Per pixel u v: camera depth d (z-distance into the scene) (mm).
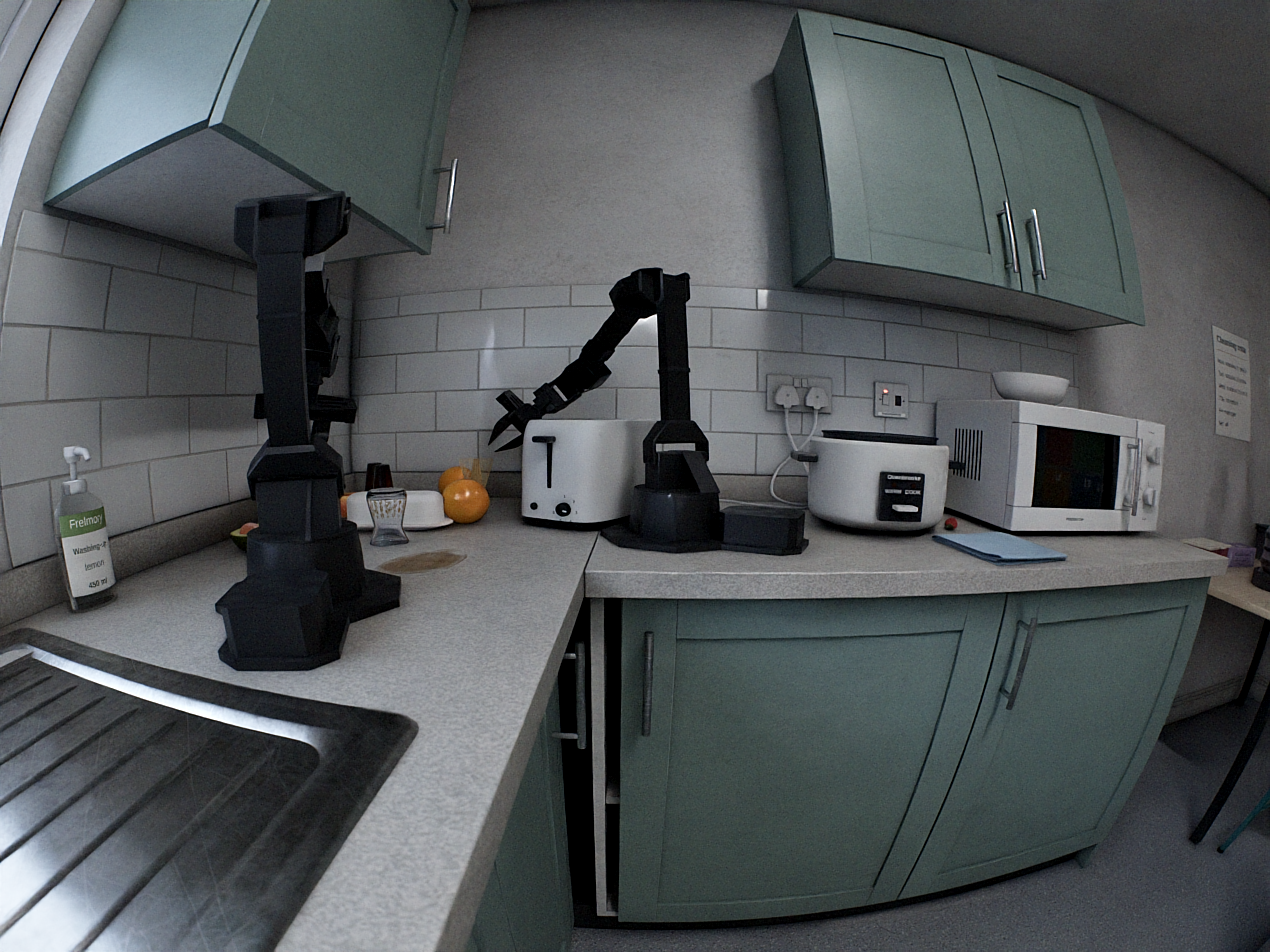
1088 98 754
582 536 920
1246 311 1093
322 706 341
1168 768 1148
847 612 764
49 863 126
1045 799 839
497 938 377
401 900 183
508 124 1160
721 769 829
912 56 796
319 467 528
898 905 951
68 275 414
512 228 1220
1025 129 813
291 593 429
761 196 1182
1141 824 951
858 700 798
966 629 763
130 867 152
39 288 371
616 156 1174
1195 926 507
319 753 296
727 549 831
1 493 367
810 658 787
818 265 1013
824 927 932
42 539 435
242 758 273
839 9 997
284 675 386
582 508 945
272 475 513
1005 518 927
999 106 799
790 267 1215
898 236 893
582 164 1181
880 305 1214
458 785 278
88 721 259
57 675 305
